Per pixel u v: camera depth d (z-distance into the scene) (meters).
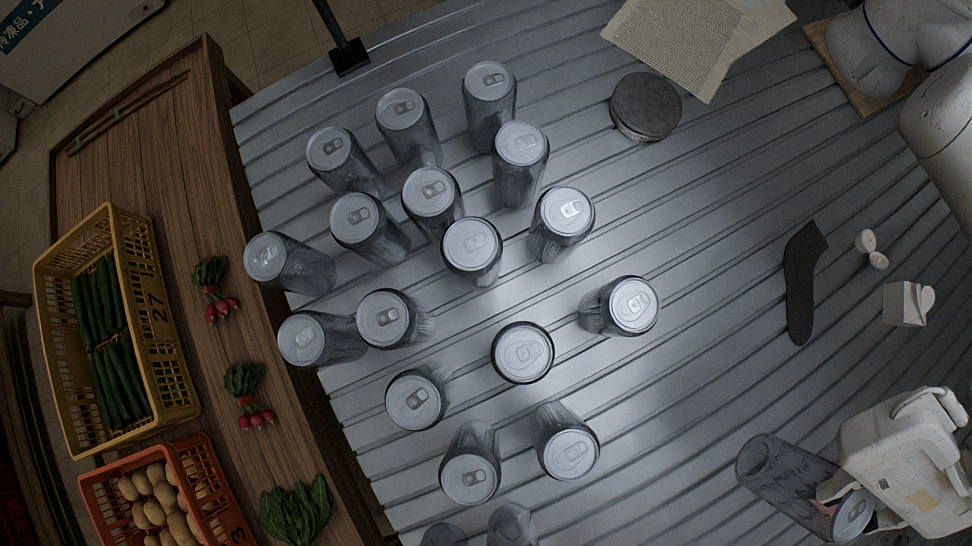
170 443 0.688
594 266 0.581
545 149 0.444
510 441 0.547
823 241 0.562
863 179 0.579
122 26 1.619
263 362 0.835
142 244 0.834
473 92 0.463
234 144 0.955
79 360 0.809
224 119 0.937
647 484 0.532
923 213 0.569
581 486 0.543
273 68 1.587
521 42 0.640
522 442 0.546
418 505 0.538
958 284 0.538
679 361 0.553
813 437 0.518
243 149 0.636
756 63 0.620
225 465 0.802
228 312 0.856
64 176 0.953
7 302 1.333
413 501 0.539
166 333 0.811
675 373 0.550
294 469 0.796
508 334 0.422
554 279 0.579
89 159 0.954
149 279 0.819
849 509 0.239
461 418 0.555
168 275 0.878
